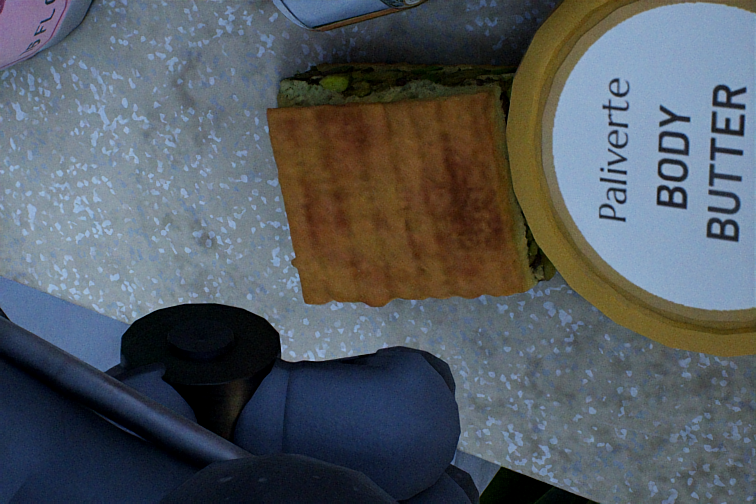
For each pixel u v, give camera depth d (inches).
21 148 18.95
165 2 17.47
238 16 17.15
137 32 17.74
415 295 15.94
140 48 17.80
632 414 16.78
